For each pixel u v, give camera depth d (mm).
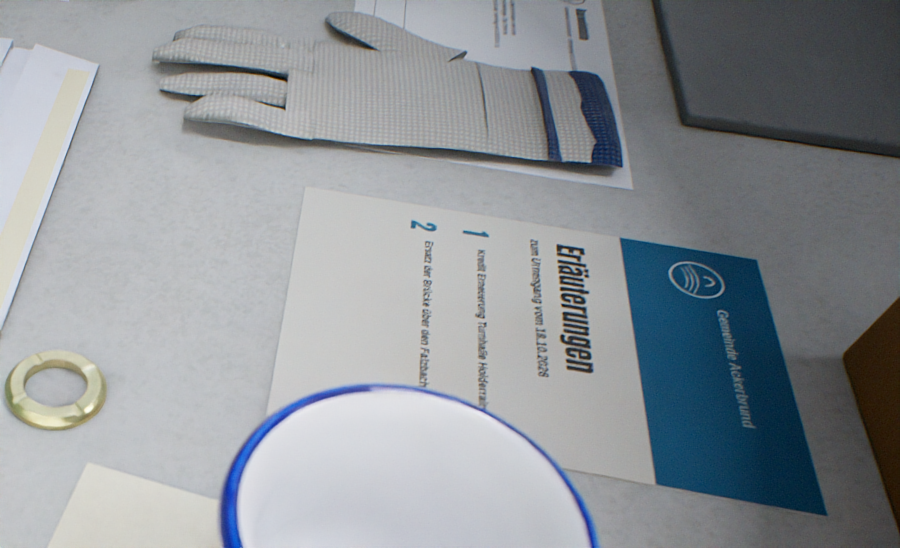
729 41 515
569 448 347
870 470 348
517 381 366
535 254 412
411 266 404
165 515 322
